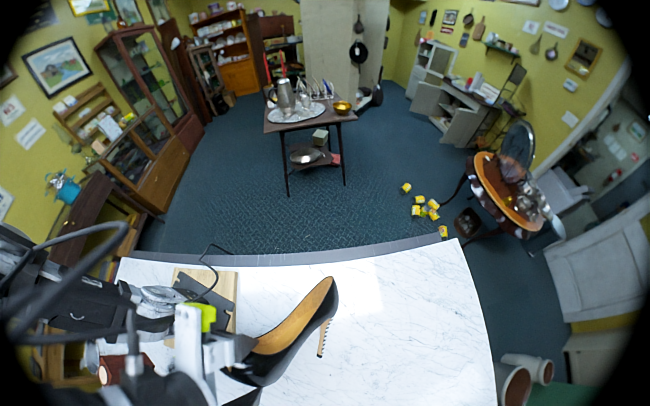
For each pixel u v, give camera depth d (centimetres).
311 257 33.7
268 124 90.4
